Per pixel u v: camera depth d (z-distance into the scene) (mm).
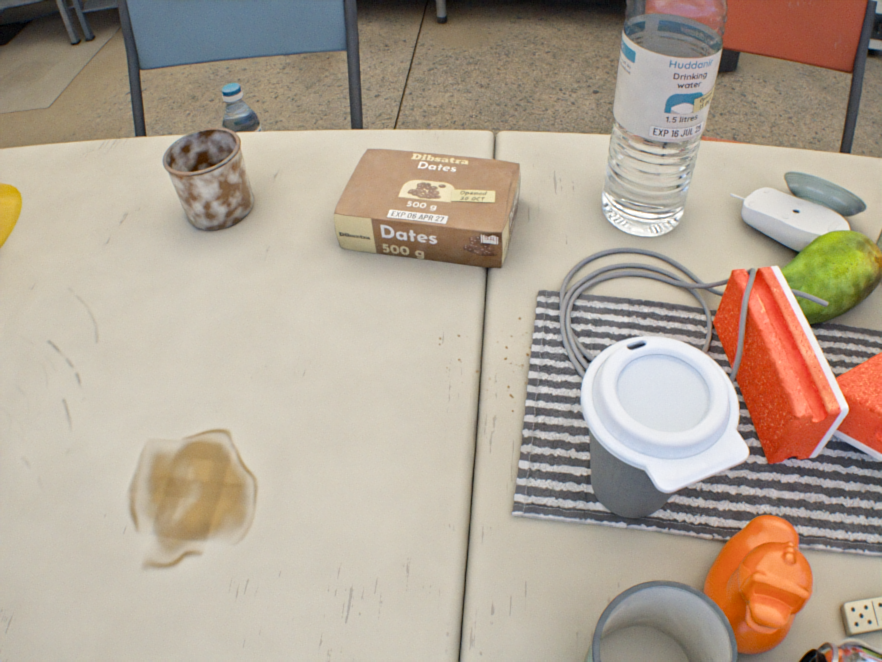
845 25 1011
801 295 557
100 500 522
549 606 456
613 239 684
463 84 2293
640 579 463
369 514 508
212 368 604
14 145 2282
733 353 557
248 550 492
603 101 2193
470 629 450
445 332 617
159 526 506
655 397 415
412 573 477
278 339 621
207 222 712
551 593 462
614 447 398
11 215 768
